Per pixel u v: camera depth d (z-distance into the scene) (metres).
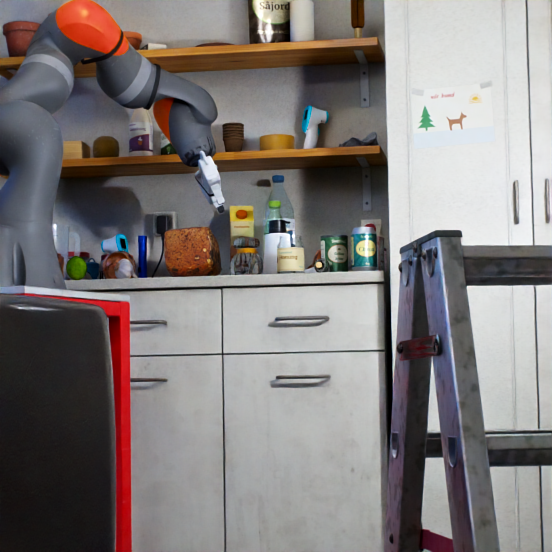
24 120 3.377
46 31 3.707
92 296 3.375
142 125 4.307
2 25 4.547
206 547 3.812
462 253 1.775
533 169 3.672
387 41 3.753
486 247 1.788
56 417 2.075
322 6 4.395
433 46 3.734
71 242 4.463
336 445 3.779
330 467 3.777
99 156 4.298
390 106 3.740
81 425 2.137
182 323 3.865
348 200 4.340
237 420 3.824
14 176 3.377
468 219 3.688
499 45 3.708
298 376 3.765
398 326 1.992
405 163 3.723
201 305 3.860
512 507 3.621
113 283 3.883
